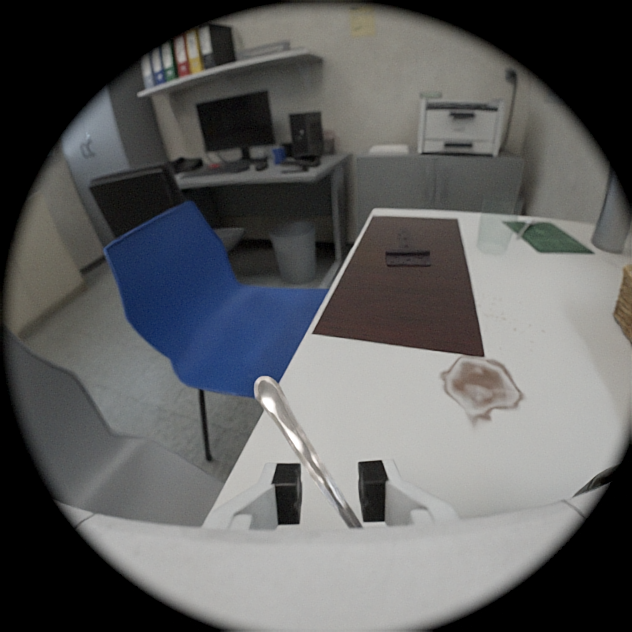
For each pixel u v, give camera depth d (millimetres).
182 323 766
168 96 1924
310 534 64
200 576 50
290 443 117
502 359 319
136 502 467
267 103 1597
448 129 1286
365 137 1789
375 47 1443
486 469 224
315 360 343
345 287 467
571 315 368
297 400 299
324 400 296
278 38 1526
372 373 320
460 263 501
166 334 703
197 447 1037
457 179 1399
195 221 804
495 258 514
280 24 1463
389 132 1729
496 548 54
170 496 471
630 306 305
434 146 1351
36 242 1698
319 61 1569
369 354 344
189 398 1229
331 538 62
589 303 386
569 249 523
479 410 270
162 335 689
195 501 459
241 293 969
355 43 1455
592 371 288
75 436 477
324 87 1661
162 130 2118
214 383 670
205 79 1681
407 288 449
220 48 1480
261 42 1561
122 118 1772
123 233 1170
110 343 1591
